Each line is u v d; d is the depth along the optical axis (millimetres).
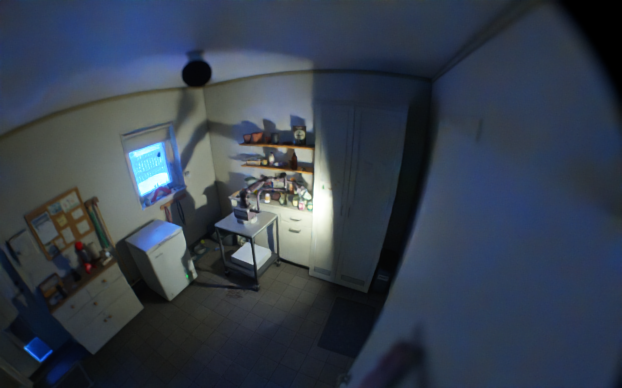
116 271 2004
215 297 2658
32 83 458
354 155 1781
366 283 2469
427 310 344
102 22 339
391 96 1729
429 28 475
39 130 1128
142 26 483
